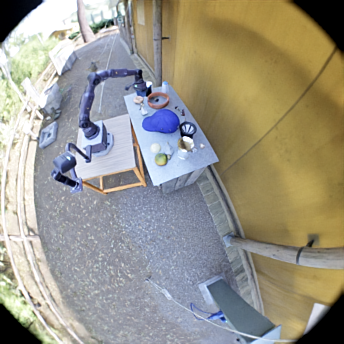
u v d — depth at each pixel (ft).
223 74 2.567
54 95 5.704
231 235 4.527
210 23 1.672
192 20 2.001
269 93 1.682
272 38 0.842
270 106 1.813
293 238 1.906
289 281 1.768
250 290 3.619
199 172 3.752
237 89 2.436
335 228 0.755
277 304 1.948
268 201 2.745
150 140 2.956
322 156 1.057
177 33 3.025
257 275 3.575
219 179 5.111
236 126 3.085
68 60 7.922
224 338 2.387
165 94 3.298
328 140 0.863
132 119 3.153
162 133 3.025
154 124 2.824
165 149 2.758
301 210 1.685
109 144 3.120
